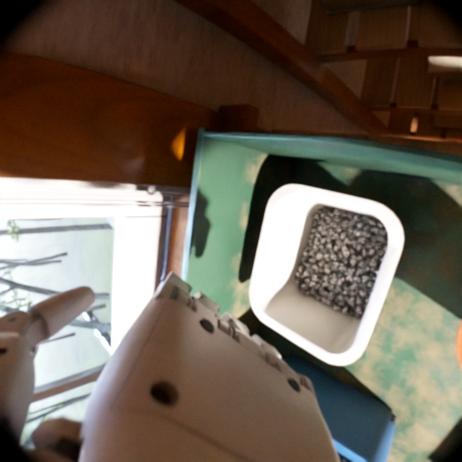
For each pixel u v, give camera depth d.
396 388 0.265
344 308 0.288
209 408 0.056
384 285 0.195
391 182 0.261
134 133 0.239
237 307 0.336
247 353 0.092
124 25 0.218
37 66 0.169
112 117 0.221
